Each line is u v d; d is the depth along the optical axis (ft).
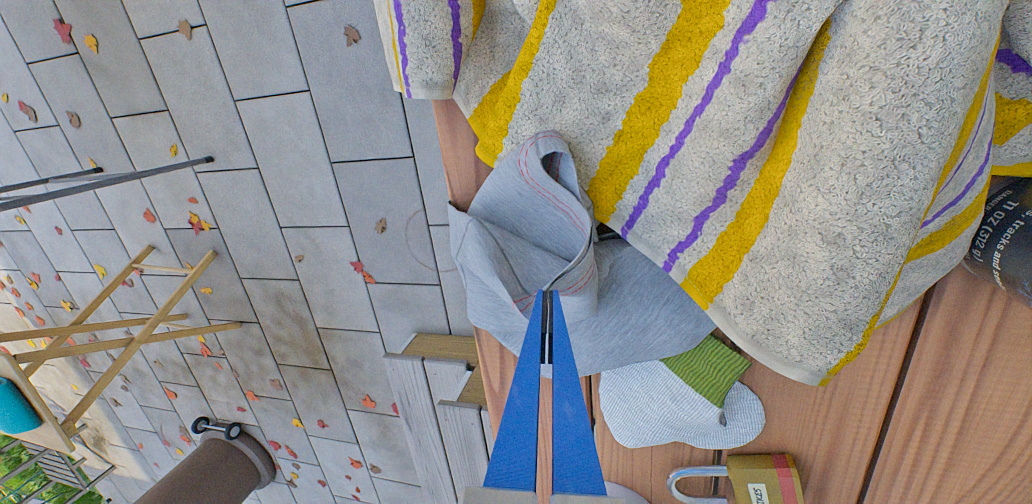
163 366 7.063
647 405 0.989
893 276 0.446
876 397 0.886
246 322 5.898
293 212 4.798
